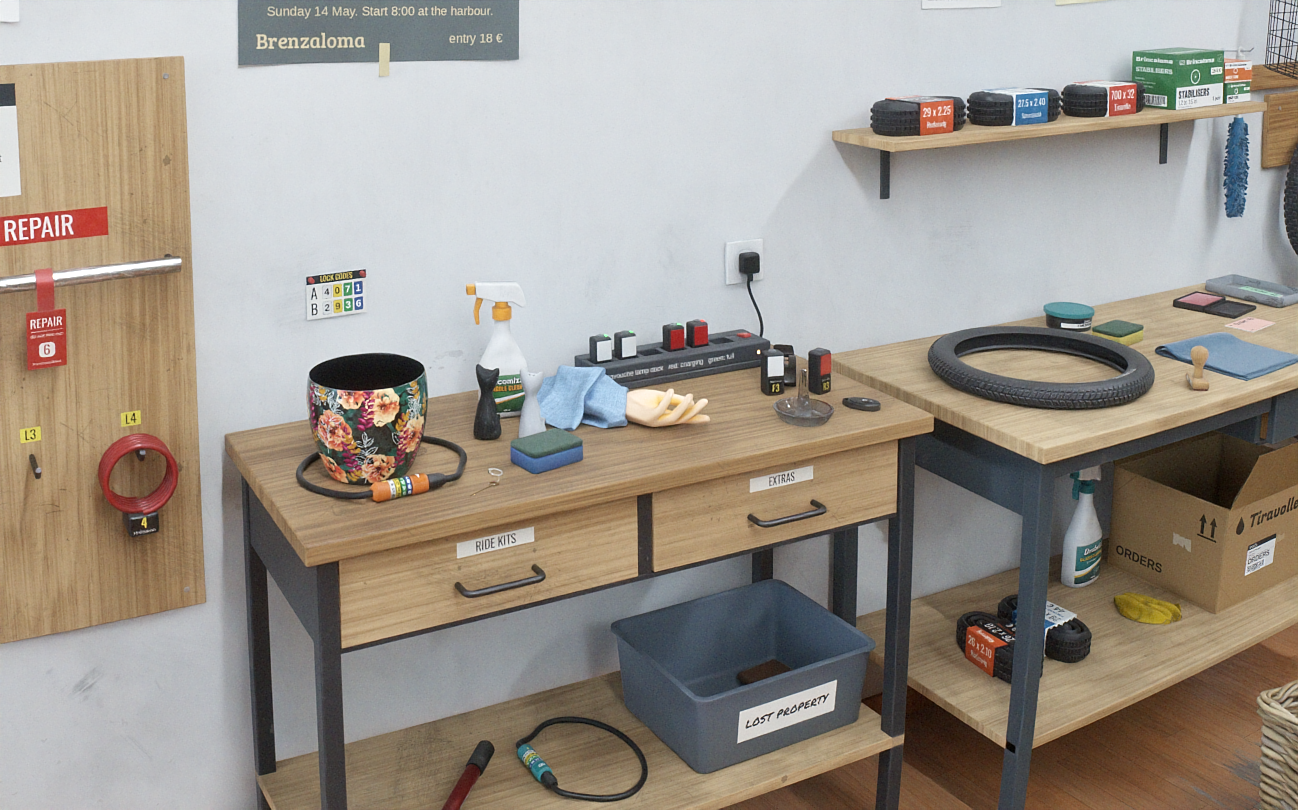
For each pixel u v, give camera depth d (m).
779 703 2.151
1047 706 2.310
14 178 1.958
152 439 2.026
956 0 2.685
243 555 2.168
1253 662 2.843
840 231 2.616
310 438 2.088
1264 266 3.168
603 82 2.371
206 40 2.073
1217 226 3.077
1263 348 2.526
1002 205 2.785
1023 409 2.282
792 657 2.415
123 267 1.974
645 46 2.400
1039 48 2.791
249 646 2.133
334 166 2.176
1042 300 2.855
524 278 2.338
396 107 2.212
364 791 2.094
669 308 2.467
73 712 2.073
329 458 1.899
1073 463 2.180
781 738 2.169
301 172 2.154
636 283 2.433
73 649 2.066
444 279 2.274
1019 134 2.550
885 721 2.204
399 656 2.298
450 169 2.262
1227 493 2.960
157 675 2.125
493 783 2.109
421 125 2.233
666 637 2.364
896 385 2.423
